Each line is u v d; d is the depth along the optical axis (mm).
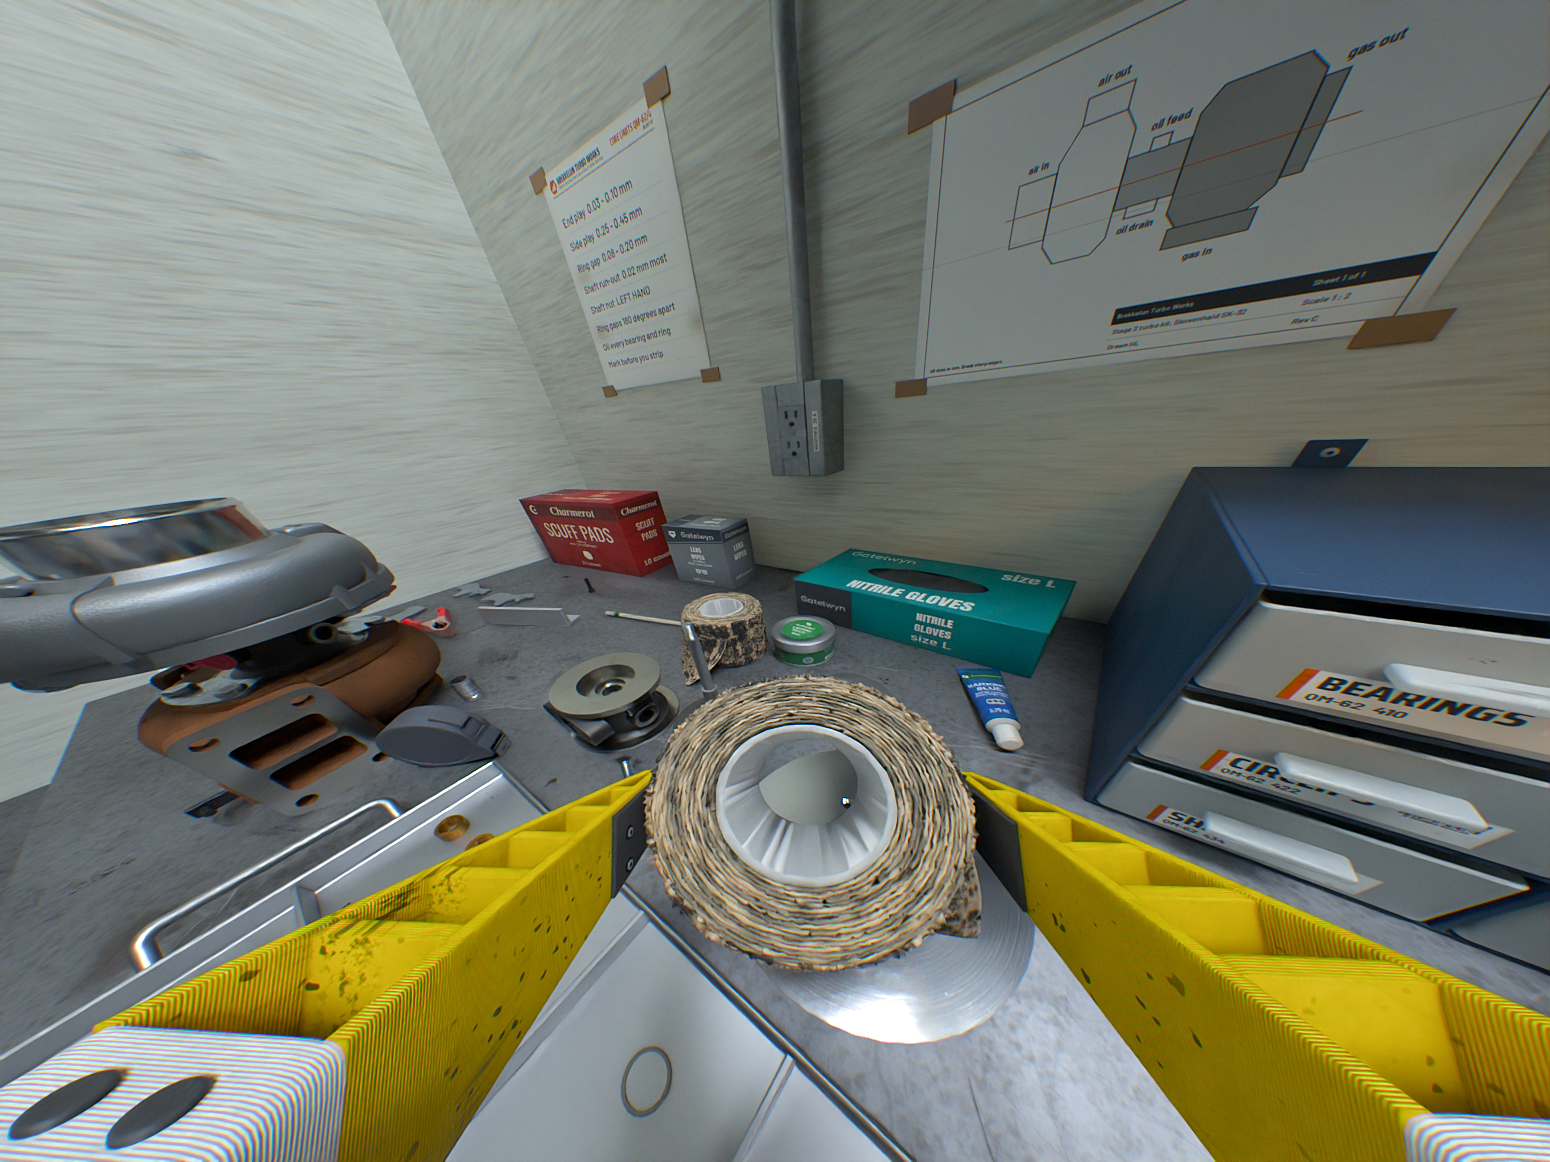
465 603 617
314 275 492
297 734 287
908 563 462
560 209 488
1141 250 266
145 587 218
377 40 474
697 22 322
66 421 403
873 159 312
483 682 414
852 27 279
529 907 61
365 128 487
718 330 468
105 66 367
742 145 353
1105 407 322
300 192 466
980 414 372
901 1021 154
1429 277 218
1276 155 222
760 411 500
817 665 388
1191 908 55
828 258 367
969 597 373
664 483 689
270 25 421
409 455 610
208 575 232
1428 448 250
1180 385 292
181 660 232
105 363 409
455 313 600
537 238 535
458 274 590
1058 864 68
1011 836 81
